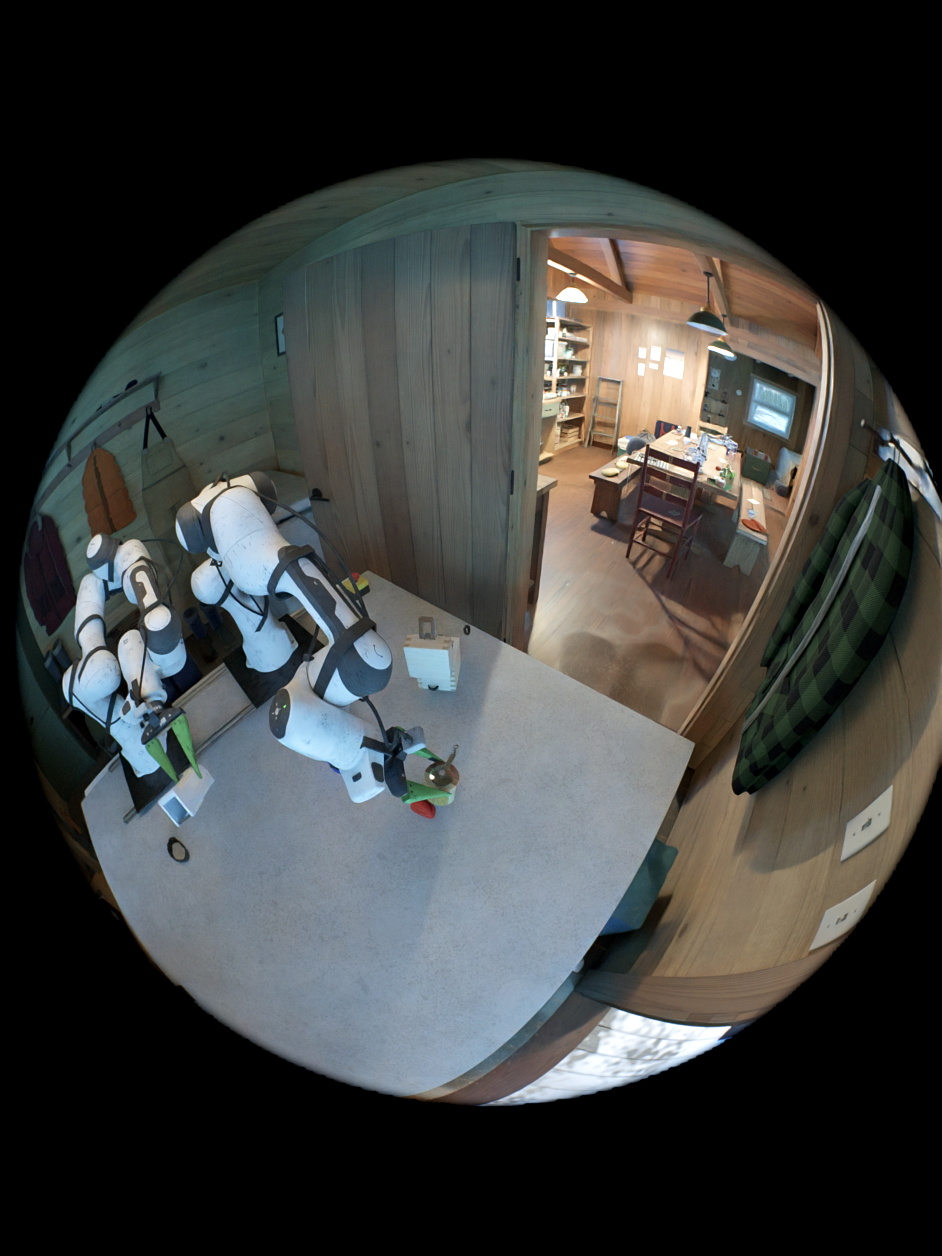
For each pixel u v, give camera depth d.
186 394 1.436
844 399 0.459
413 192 0.601
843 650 0.393
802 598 0.691
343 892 0.616
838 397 0.472
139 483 1.451
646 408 4.575
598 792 0.802
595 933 0.560
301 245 0.954
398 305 0.901
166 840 0.604
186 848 0.608
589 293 3.809
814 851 0.352
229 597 0.822
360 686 0.498
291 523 1.710
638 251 2.593
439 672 0.898
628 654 2.136
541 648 2.172
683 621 2.359
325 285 0.857
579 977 0.927
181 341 1.147
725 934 0.440
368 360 1.068
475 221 0.687
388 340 1.002
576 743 0.903
